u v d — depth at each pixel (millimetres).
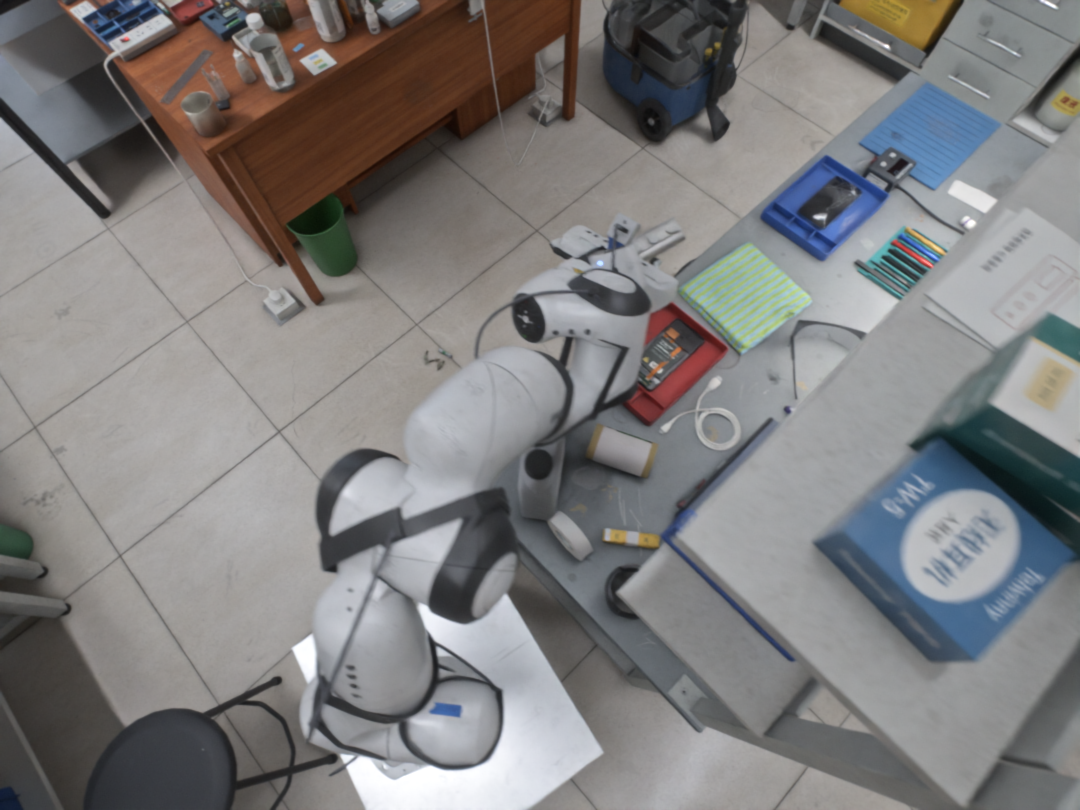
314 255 2095
